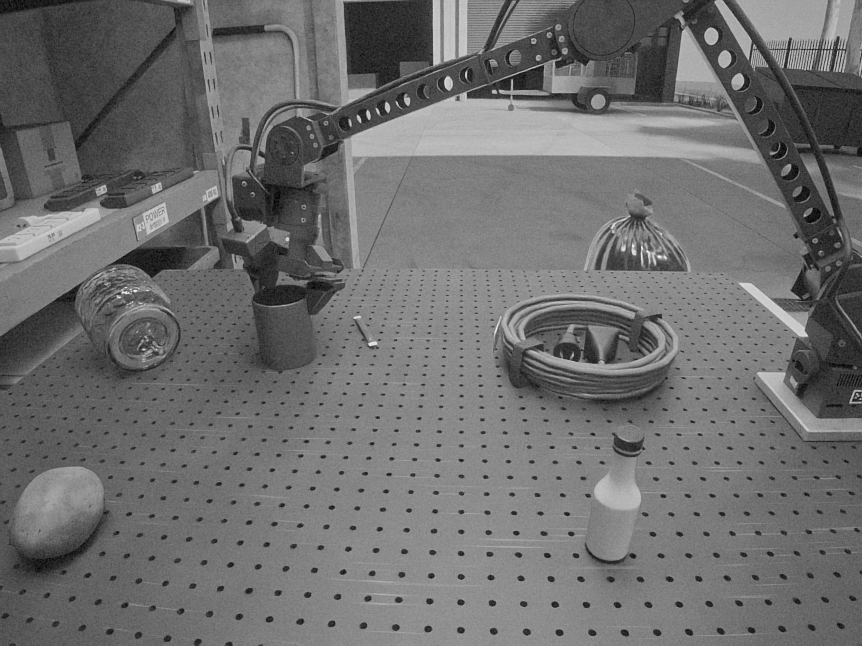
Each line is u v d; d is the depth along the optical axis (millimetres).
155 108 2101
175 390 721
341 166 2115
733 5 464
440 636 404
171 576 452
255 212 743
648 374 663
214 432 637
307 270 706
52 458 592
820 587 424
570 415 657
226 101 2081
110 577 449
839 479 538
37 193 1381
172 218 1357
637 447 413
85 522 462
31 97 1943
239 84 2051
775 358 769
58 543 441
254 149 698
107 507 525
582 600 428
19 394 713
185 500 540
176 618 415
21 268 854
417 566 464
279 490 549
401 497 539
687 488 539
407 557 472
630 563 459
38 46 1954
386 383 731
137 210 1196
